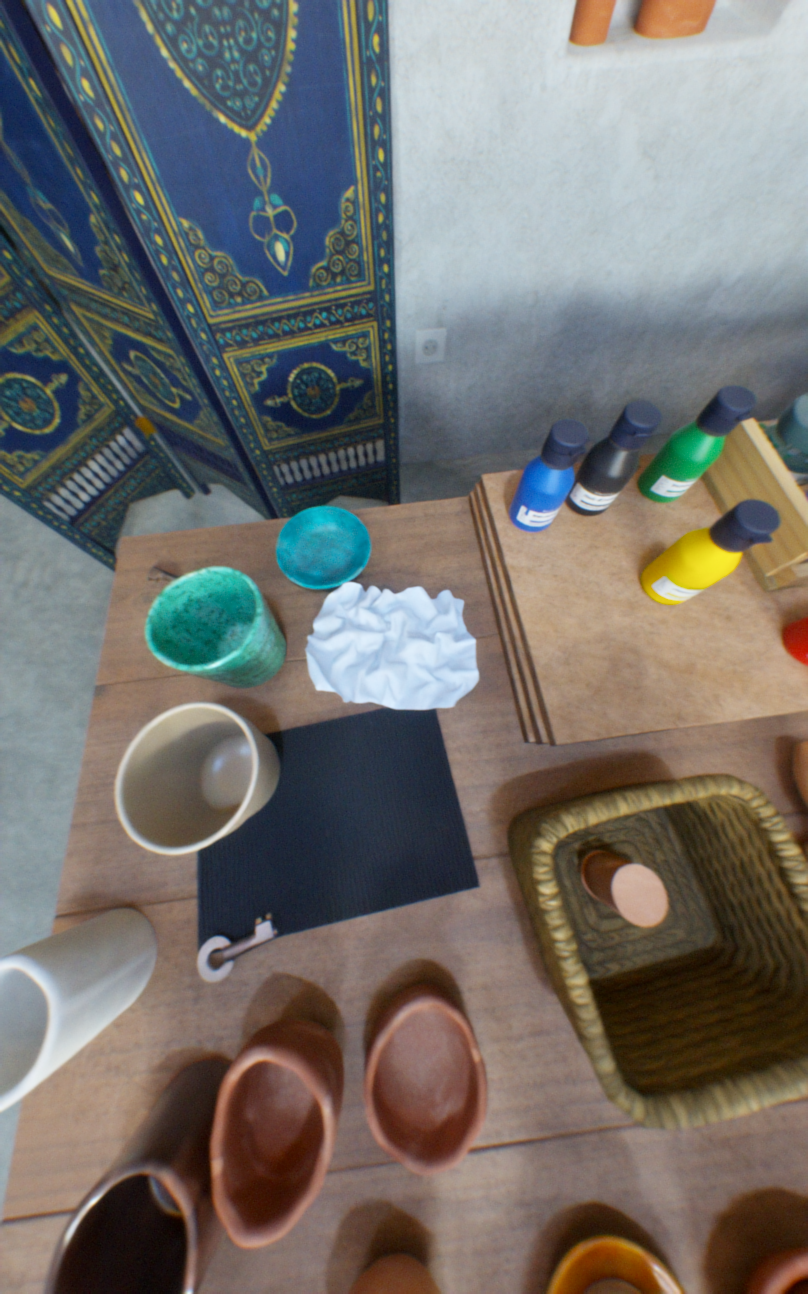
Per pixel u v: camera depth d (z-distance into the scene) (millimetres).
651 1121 178
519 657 331
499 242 861
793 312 1091
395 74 637
